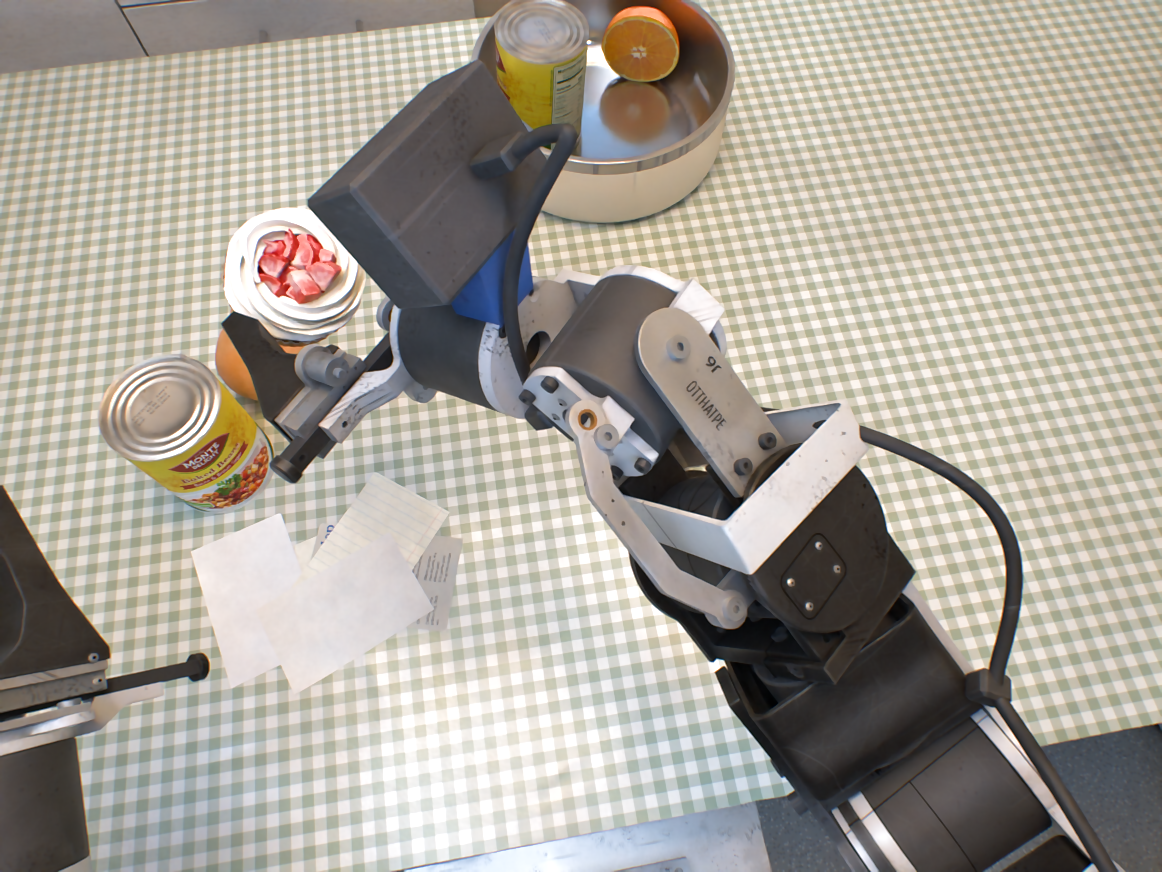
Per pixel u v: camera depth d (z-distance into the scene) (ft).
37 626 1.036
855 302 2.141
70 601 1.079
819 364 2.060
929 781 0.977
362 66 2.513
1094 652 1.754
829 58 2.533
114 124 2.407
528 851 2.589
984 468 1.938
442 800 1.626
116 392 1.653
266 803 1.623
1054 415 2.000
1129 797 4.067
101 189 2.300
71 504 1.894
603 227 2.246
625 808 1.620
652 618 1.783
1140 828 4.007
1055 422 1.991
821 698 0.905
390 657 1.746
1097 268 2.191
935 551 1.850
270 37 3.443
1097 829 4.005
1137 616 1.787
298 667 1.734
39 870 0.910
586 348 0.855
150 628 1.771
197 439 1.600
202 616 1.783
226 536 1.859
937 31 2.587
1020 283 2.169
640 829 2.617
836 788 0.923
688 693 1.715
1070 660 1.746
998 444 1.965
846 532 0.881
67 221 2.251
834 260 2.200
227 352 1.838
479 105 0.810
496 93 0.823
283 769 1.650
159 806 1.620
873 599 0.881
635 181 2.076
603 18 2.409
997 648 0.879
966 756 0.973
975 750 0.971
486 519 1.880
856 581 0.875
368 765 1.653
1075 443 1.967
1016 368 2.057
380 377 1.048
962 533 1.868
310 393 1.042
